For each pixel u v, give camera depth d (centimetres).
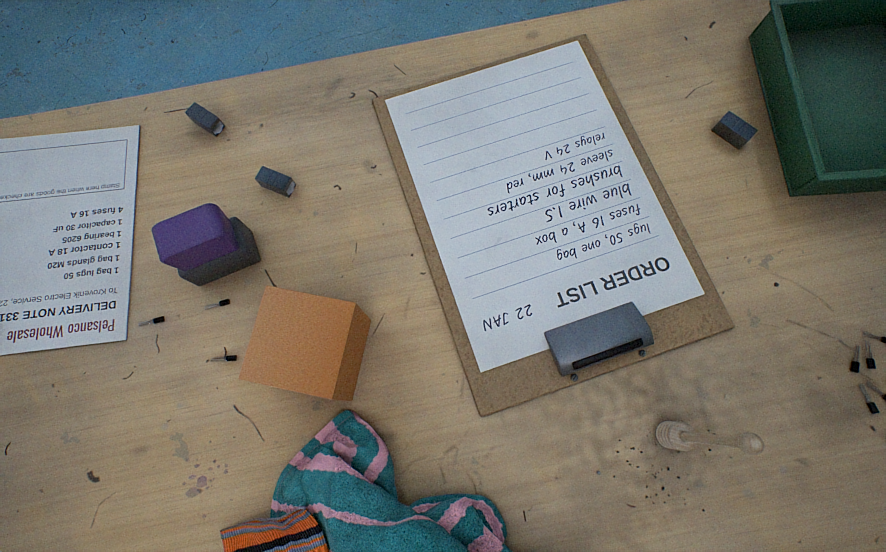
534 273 40.9
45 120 47.3
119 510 37.5
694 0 48.5
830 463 36.6
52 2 158.4
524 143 44.2
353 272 42.0
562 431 37.9
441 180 43.5
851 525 35.5
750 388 38.2
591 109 45.0
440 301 41.0
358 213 43.5
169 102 47.4
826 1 43.2
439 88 46.2
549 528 36.0
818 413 37.6
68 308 41.8
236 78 47.9
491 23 150.5
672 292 40.0
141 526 37.1
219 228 36.2
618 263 40.8
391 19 152.3
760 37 45.3
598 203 42.4
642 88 46.0
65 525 37.4
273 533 35.4
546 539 35.8
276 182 42.9
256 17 154.4
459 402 38.7
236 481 37.7
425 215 42.8
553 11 150.9
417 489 37.1
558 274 40.8
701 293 39.9
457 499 35.0
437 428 38.3
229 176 45.0
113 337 41.0
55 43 153.9
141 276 42.6
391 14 152.8
